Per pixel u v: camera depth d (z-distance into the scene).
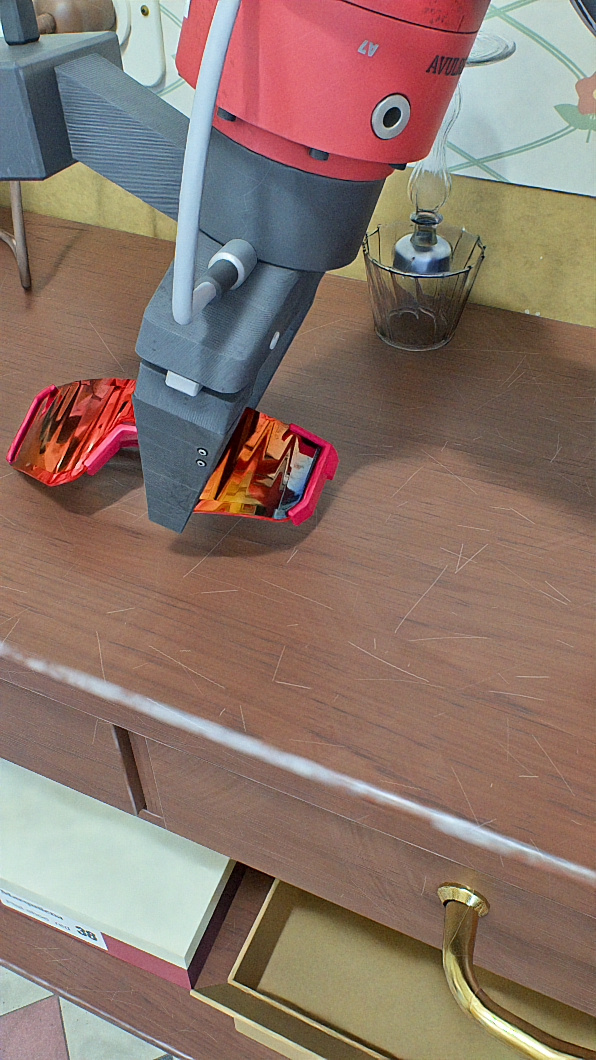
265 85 0.216
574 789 0.276
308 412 0.423
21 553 0.354
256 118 0.221
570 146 0.438
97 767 0.402
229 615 0.329
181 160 0.262
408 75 0.217
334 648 0.317
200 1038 0.775
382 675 0.308
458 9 0.211
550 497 0.377
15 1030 0.959
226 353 0.240
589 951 0.323
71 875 0.782
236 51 0.215
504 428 0.413
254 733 0.291
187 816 0.396
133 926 0.749
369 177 0.244
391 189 0.492
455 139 0.459
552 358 0.457
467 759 0.284
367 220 0.263
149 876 0.781
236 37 0.214
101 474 0.390
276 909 0.779
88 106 0.258
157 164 0.264
